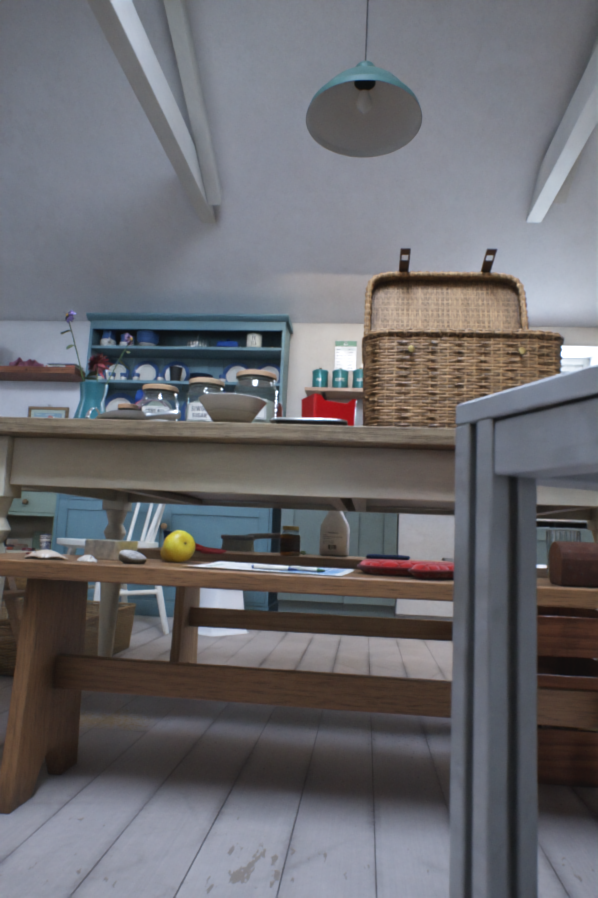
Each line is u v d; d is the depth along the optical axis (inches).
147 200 140.50
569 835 43.19
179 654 78.23
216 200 135.21
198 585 42.94
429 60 111.76
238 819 43.34
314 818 44.01
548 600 40.44
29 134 129.51
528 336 50.57
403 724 67.45
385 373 51.51
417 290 68.41
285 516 137.85
